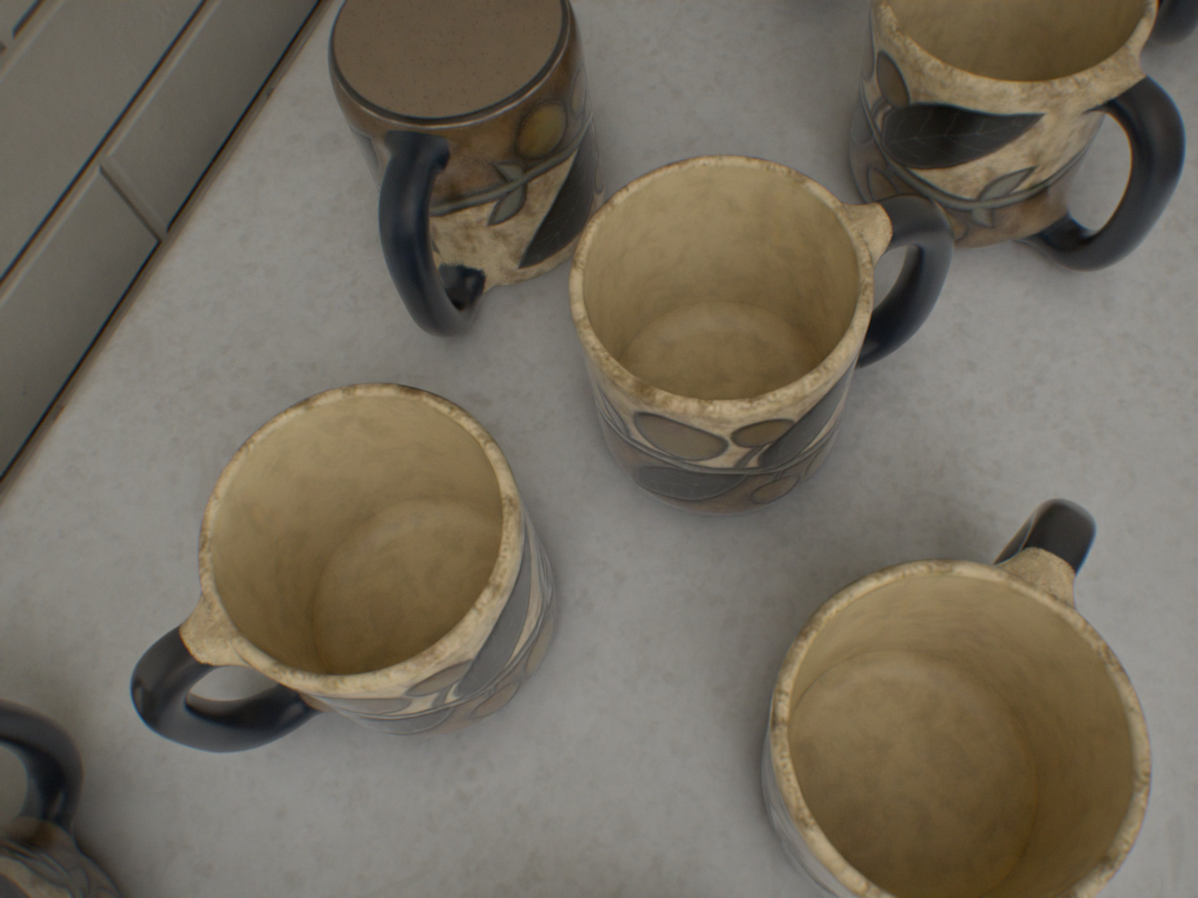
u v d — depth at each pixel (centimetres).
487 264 45.1
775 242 39.3
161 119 59.3
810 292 40.1
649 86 50.7
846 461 42.5
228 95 63.7
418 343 46.2
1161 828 36.3
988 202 42.1
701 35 51.7
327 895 37.7
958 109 37.8
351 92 38.8
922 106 38.8
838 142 48.6
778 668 39.5
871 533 41.2
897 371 43.8
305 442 35.2
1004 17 44.9
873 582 30.0
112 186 57.5
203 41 60.3
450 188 40.7
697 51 51.3
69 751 37.7
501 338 46.0
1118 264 44.9
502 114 38.1
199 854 38.6
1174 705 37.8
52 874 34.4
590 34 52.3
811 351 42.9
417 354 46.0
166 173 61.0
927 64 37.2
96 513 44.3
